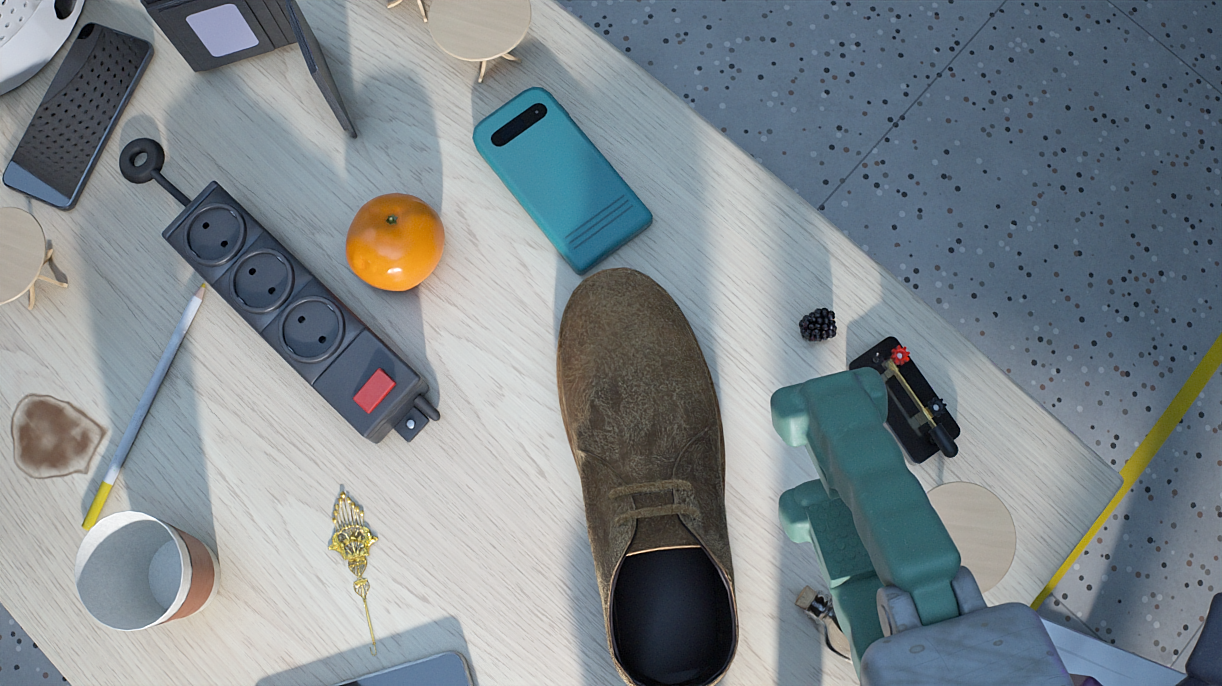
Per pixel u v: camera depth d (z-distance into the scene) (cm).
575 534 76.8
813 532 37.2
